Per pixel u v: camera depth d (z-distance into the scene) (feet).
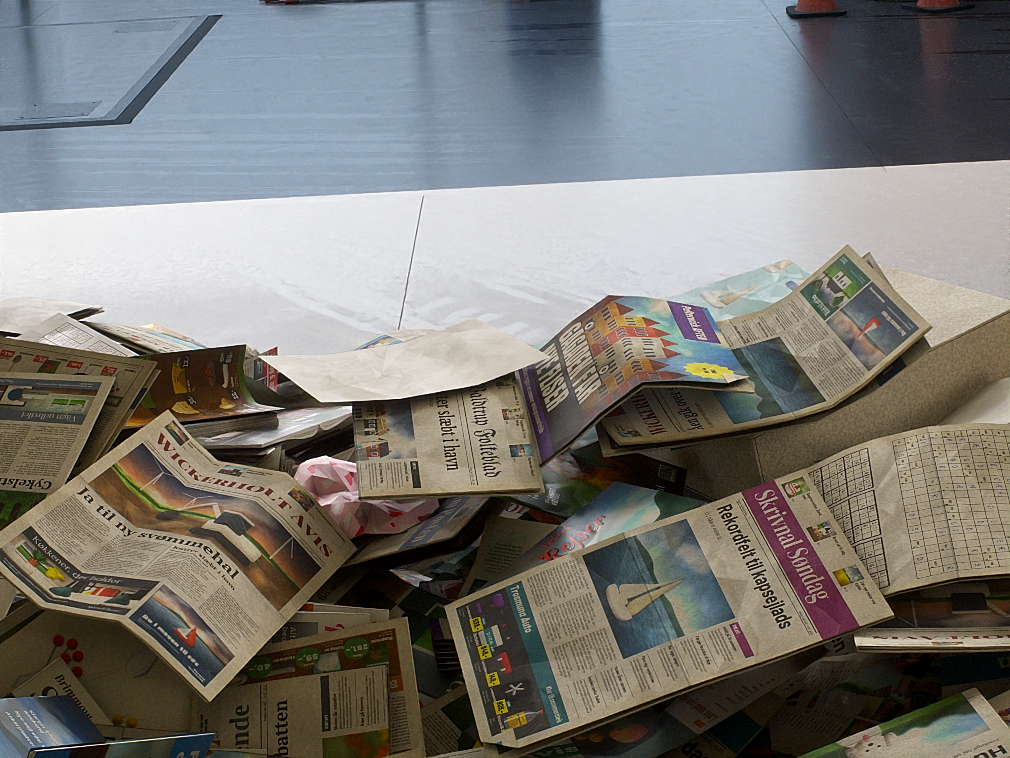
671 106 28.683
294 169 26.271
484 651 7.062
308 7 39.247
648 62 31.922
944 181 23.847
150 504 7.508
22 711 6.417
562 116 28.447
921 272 20.436
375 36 35.643
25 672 7.043
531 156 26.224
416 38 35.210
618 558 7.236
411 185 25.095
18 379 8.874
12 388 8.837
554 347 8.629
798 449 8.089
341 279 21.343
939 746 6.016
